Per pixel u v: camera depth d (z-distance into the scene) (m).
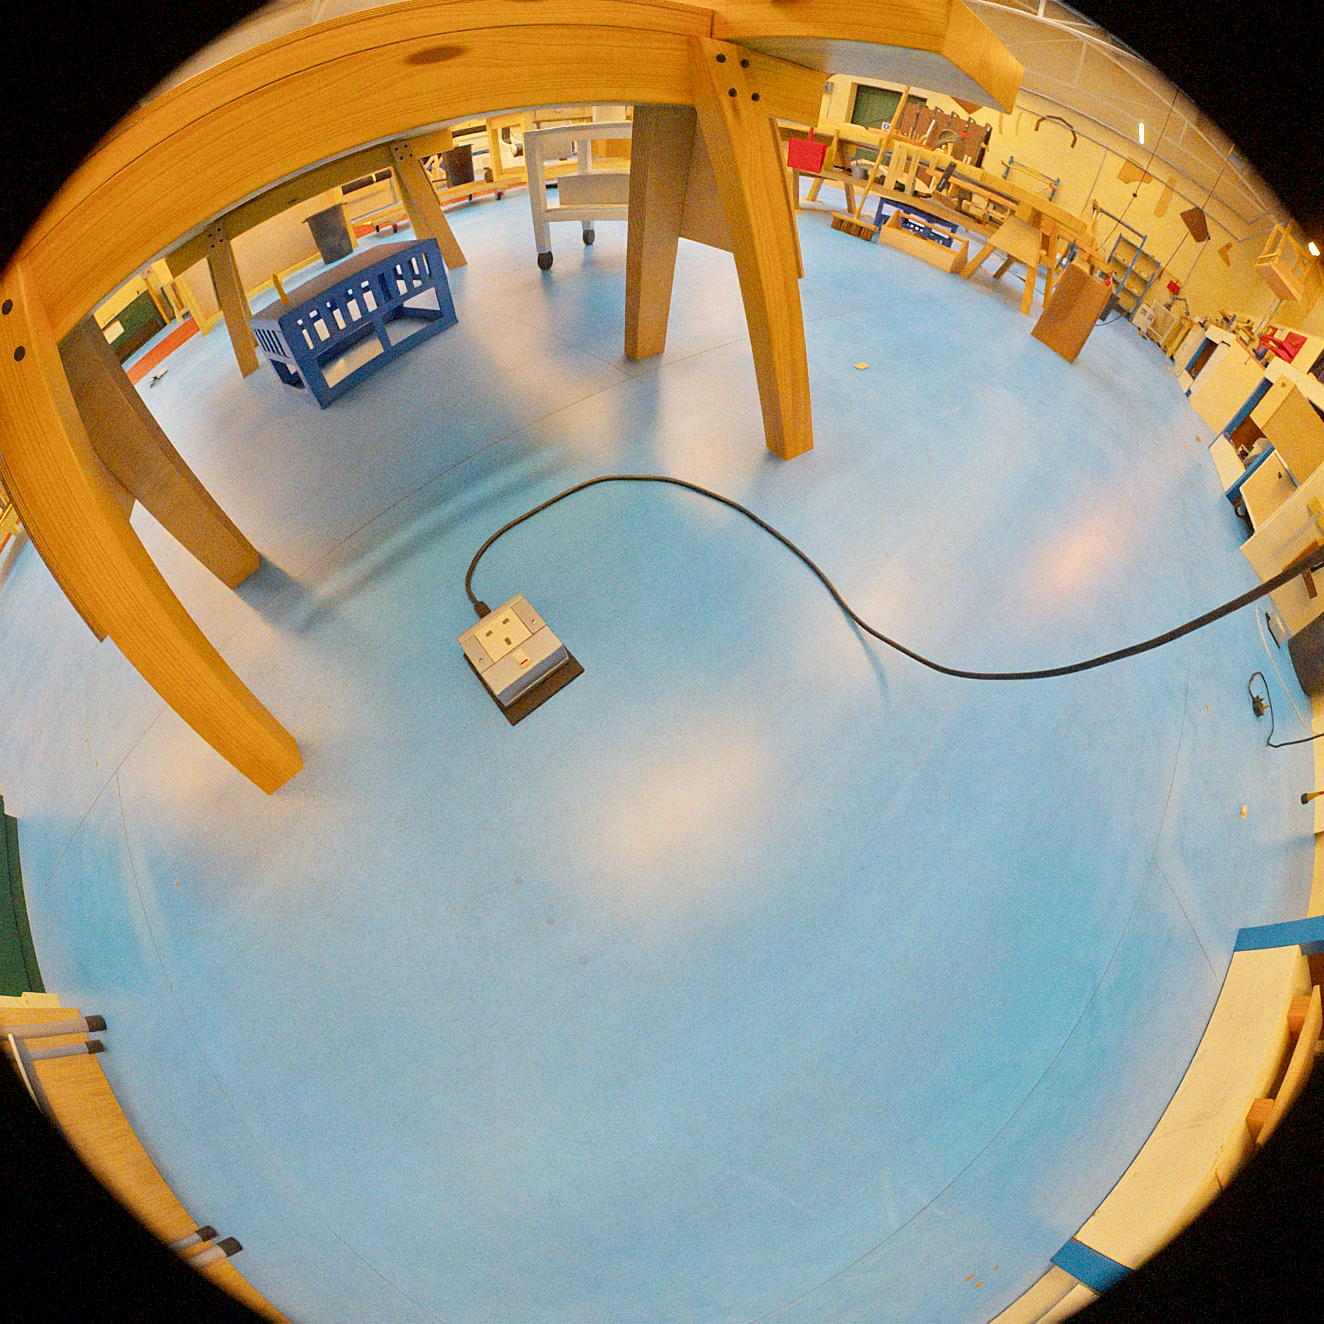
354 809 0.408
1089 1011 0.297
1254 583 0.710
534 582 0.535
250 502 0.617
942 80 0.123
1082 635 0.536
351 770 0.426
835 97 4.130
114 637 0.199
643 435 0.660
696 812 0.427
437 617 0.511
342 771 0.425
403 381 0.764
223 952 0.306
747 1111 0.293
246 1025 0.270
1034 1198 0.162
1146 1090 0.199
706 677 0.488
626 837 0.415
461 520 0.579
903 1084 0.295
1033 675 0.313
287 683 0.466
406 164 0.752
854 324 0.935
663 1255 0.196
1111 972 0.315
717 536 0.573
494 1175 0.241
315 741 0.437
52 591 0.542
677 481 0.607
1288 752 0.426
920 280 1.302
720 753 0.453
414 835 0.403
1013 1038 0.301
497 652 0.440
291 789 0.409
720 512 0.591
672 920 0.382
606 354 0.782
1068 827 0.410
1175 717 0.476
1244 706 0.488
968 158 2.730
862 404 0.741
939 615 0.535
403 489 0.609
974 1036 0.311
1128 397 1.162
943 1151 0.243
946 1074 0.294
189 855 0.350
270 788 0.399
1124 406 1.077
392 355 0.808
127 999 0.216
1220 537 0.778
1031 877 0.388
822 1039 0.327
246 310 0.880
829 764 0.450
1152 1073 0.212
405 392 0.741
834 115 4.573
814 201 2.249
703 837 0.417
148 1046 0.192
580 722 0.463
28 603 0.524
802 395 0.575
